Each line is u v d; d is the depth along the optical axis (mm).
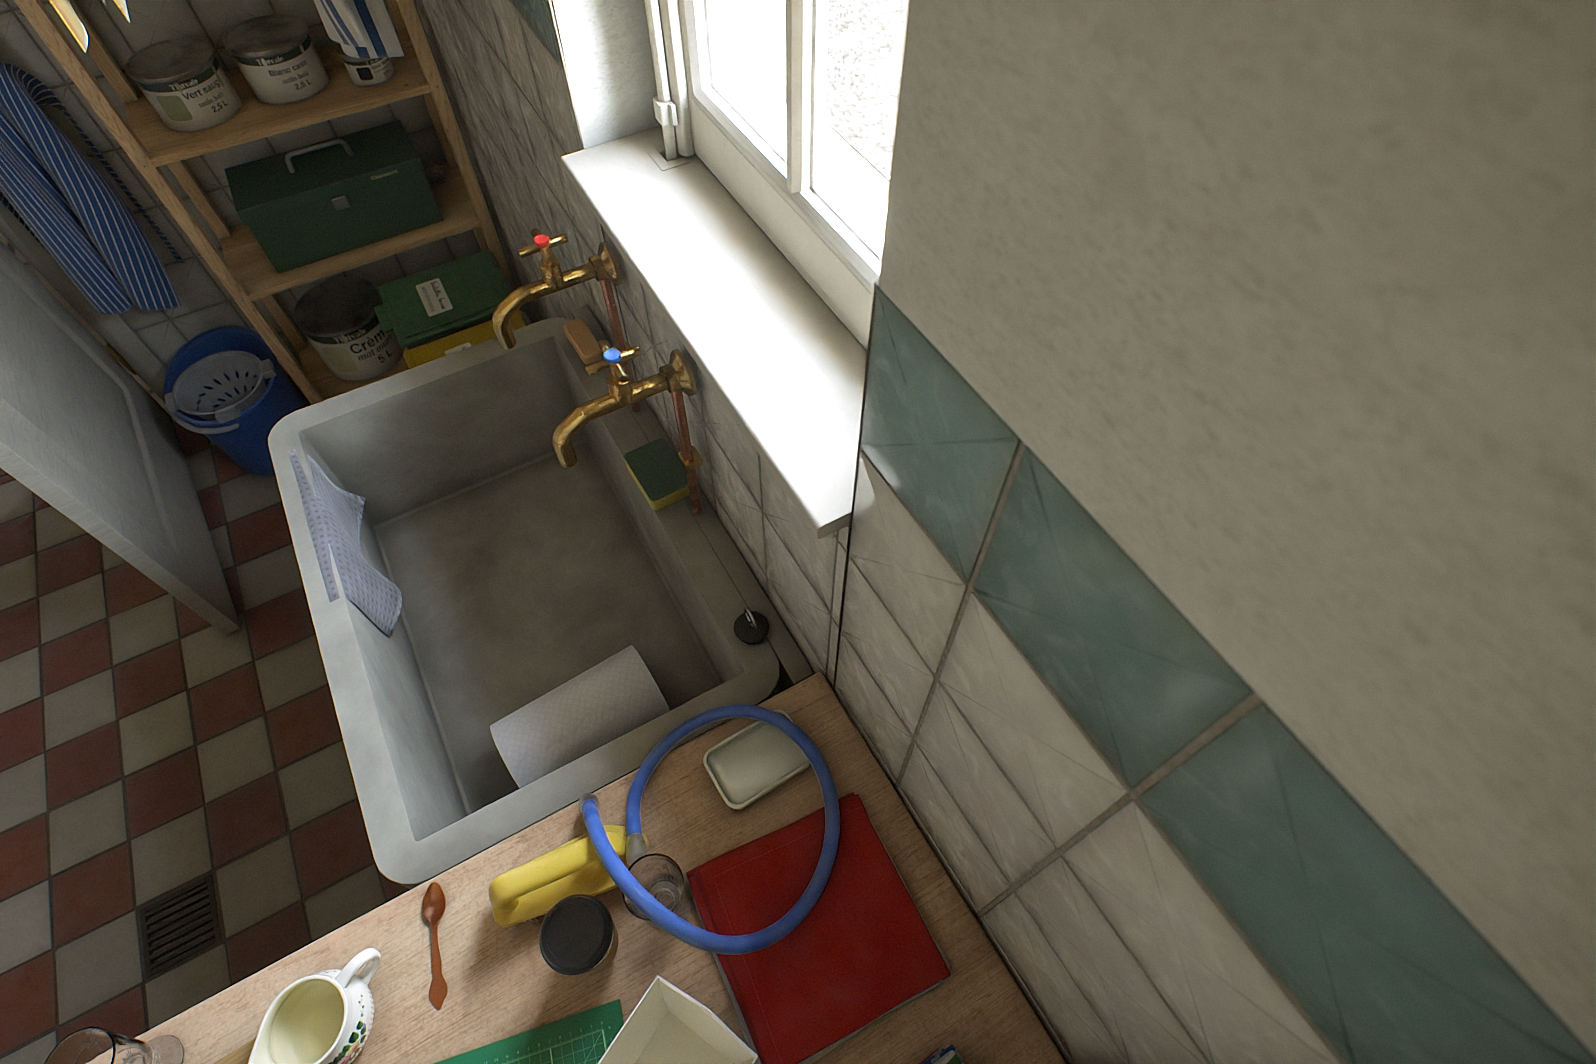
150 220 1987
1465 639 238
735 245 857
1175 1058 545
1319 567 273
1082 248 309
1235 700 341
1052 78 287
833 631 865
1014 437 405
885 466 562
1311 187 223
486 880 849
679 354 909
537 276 1887
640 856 800
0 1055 1509
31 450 1473
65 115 1775
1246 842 374
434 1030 774
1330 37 203
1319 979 368
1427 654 251
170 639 1989
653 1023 760
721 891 830
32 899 1659
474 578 1415
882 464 565
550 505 1501
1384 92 198
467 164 1992
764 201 822
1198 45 234
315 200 1916
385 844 908
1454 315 204
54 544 2147
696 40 829
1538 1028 273
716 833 876
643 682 1178
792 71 676
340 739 1849
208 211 2019
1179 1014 511
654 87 949
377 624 1173
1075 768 497
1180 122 250
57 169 1741
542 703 1166
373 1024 777
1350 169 212
